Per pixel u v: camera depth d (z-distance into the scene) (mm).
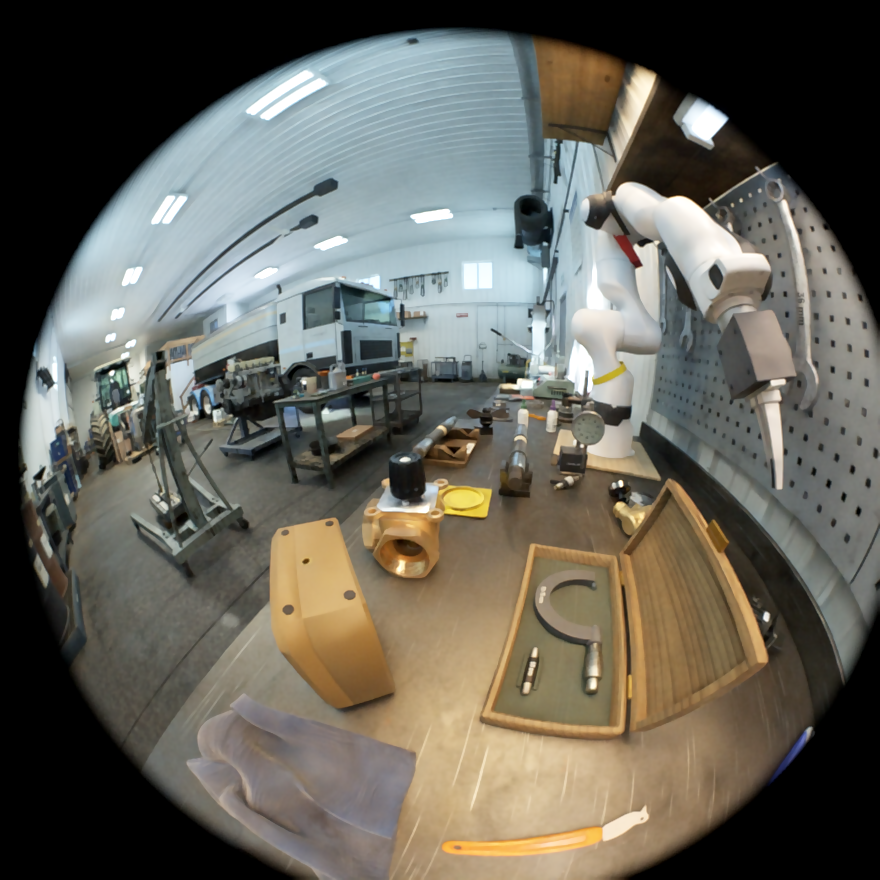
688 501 203
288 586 139
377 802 77
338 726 142
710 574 138
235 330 5005
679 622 148
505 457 675
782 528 222
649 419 869
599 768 99
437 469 613
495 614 269
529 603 270
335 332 4464
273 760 77
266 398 3190
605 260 480
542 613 244
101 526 1161
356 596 143
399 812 72
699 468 476
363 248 7589
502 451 713
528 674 185
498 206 5014
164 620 757
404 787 97
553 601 269
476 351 9406
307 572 154
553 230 3509
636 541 281
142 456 3606
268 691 154
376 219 5470
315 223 4399
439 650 228
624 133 326
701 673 94
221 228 2987
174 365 7660
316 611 127
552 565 322
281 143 1256
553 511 452
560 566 319
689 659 113
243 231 3694
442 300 8835
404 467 300
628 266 458
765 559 222
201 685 124
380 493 514
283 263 6929
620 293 497
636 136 123
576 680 179
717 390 396
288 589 137
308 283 4113
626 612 248
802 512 155
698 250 143
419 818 72
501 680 177
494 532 404
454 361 9378
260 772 58
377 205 4651
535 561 331
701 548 162
